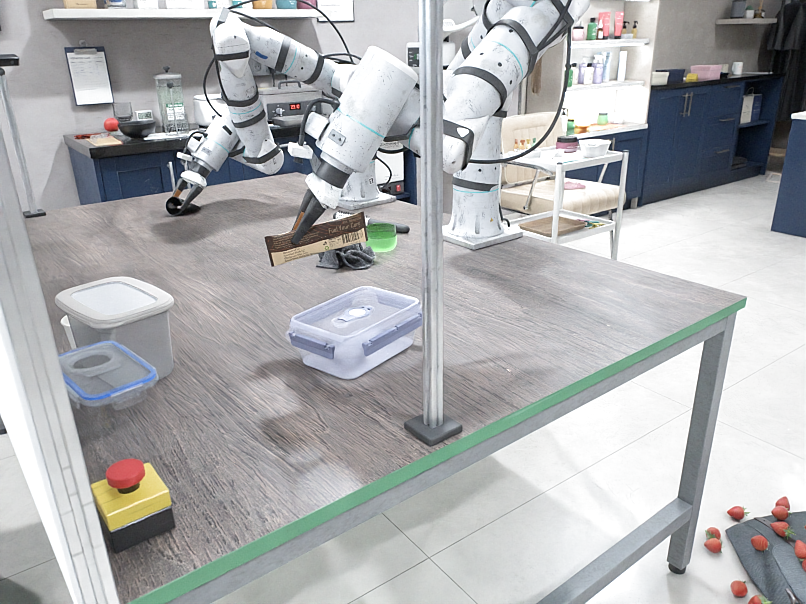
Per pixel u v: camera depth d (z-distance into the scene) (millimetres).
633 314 1287
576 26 4179
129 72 2926
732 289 3402
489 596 1578
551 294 1396
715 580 1607
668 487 1939
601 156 2758
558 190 2579
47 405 554
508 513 1850
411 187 3452
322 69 2048
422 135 766
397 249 1719
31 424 544
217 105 2933
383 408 982
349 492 802
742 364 2639
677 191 5315
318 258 1663
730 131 5435
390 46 3665
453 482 1984
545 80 4211
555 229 2640
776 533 1682
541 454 2106
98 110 2898
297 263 1630
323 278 1523
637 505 1868
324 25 3400
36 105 2755
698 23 5252
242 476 837
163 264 1648
